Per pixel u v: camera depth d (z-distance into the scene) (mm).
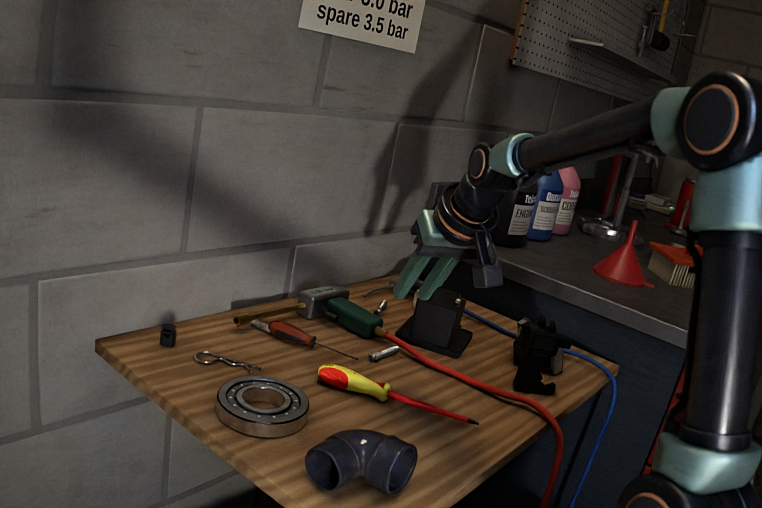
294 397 776
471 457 761
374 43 1079
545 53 1533
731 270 366
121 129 775
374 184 1222
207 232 943
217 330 948
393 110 1189
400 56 1152
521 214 1358
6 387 755
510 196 1342
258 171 982
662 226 2125
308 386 848
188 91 834
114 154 779
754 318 364
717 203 364
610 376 1072
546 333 936
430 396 889
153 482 1016
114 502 960
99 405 882
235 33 860
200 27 813
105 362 868
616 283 1277
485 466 747
